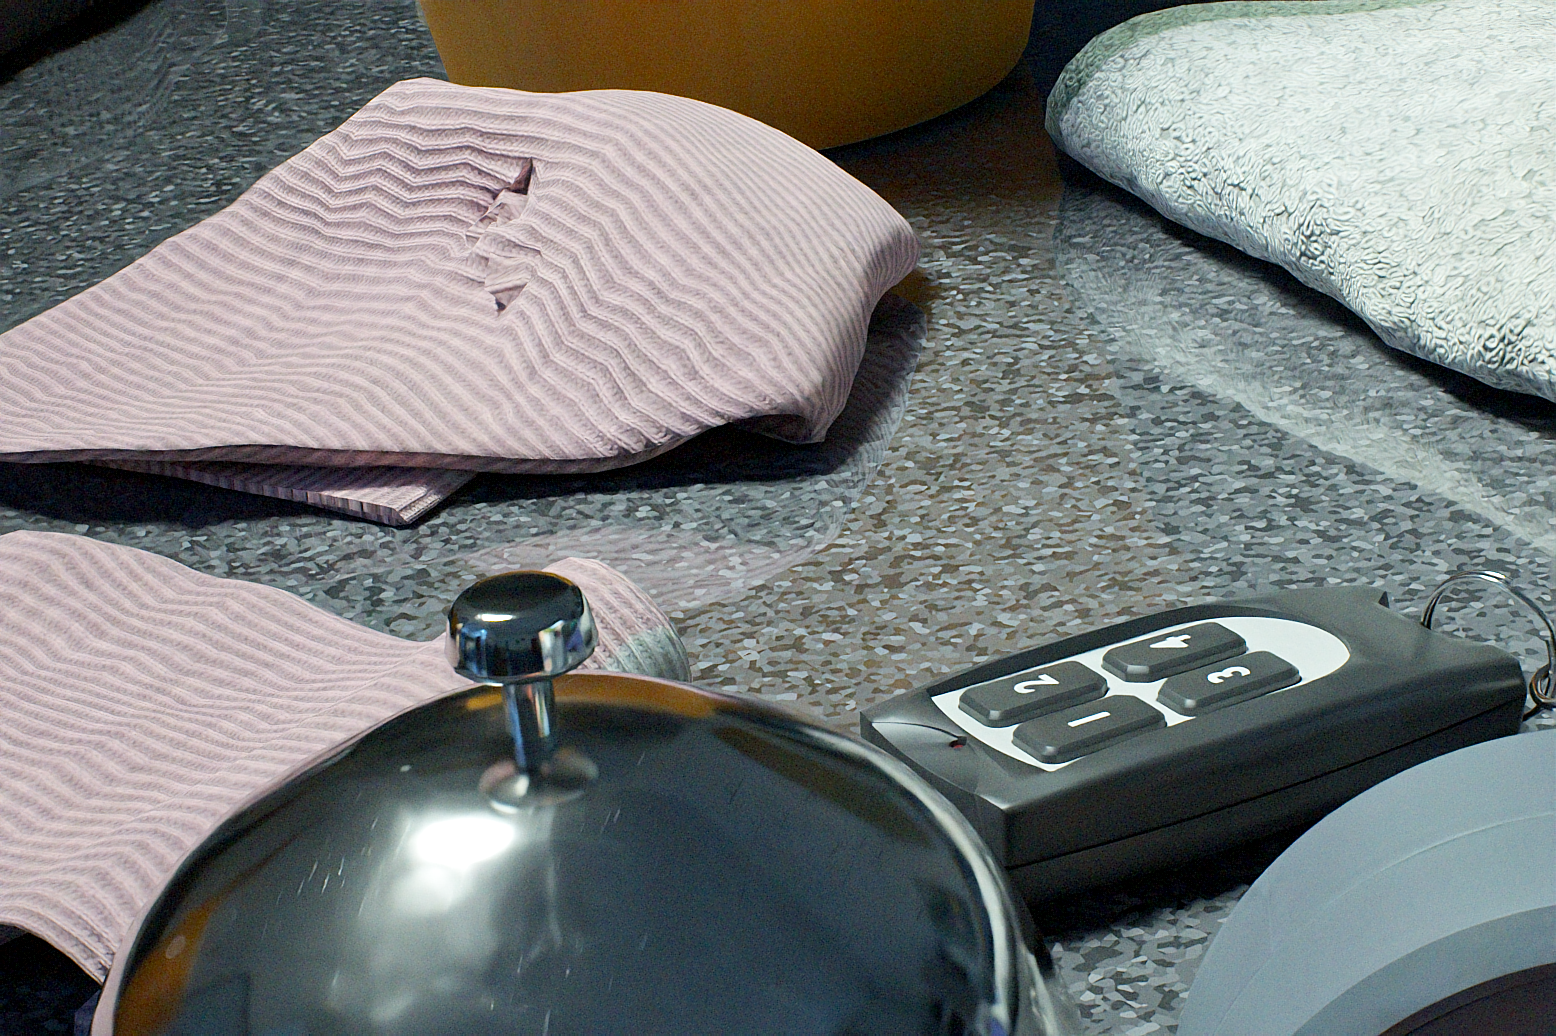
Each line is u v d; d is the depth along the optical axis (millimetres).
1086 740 376
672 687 313
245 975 294
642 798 296
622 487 476
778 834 298
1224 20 538
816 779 306
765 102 573
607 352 480
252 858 304
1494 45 515
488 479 482
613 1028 283
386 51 647
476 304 495
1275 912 272
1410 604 428
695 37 566
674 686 314
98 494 488
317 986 290
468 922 289
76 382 508
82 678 432
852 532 458
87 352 517
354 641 437
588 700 308
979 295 524
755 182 498
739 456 482
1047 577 443
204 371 506
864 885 297
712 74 570
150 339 519
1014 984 303
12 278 563
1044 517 457
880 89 577
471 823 295
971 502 463
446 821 295
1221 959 277
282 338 510
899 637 432
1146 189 534
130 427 484
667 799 297
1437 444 466
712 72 569
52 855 396
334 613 446
